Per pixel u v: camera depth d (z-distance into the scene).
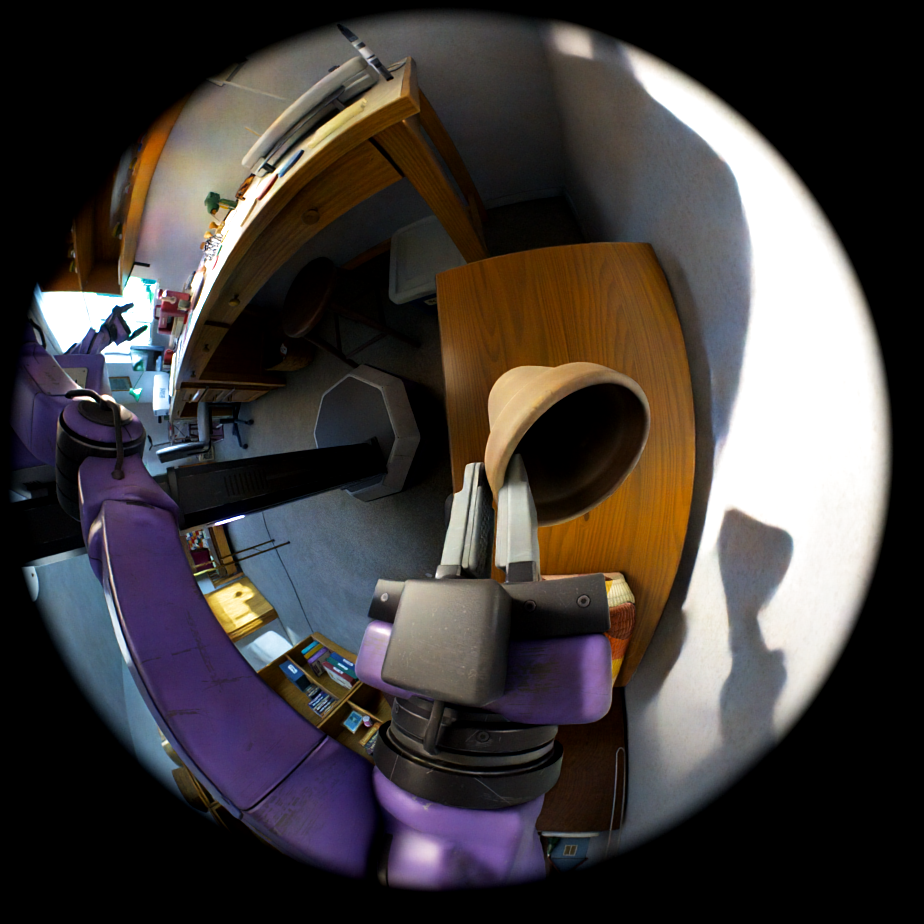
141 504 0.058
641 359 0.256
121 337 0.182
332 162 0.145
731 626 0.108
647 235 0.246
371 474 0.707
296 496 0.462
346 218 0.684
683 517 0.244
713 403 0.217
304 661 1.436
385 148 0.155
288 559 1.639
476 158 0.443
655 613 0.260
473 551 0.102
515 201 0.655
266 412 1.517
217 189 0.243
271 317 1.198
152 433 1.845
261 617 1.953
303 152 0.134
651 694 0.208
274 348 1.205
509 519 0.105
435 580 0.065
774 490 0.096
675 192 0.109
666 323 0.228
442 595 0.059
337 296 1.102
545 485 0.175
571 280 0.280
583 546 0.316
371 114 0.083
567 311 0.291
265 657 1.797
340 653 1.451
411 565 1.060
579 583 0.062
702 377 0.236
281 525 1.592
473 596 0.056
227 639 0.052
